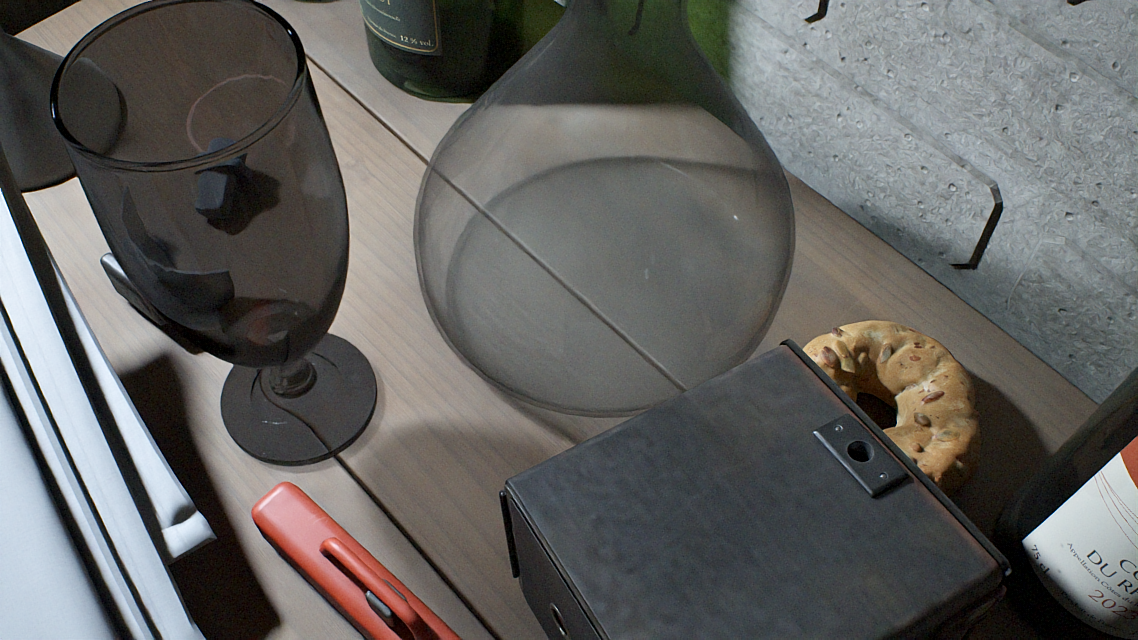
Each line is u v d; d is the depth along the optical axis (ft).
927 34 1.328
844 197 1.660
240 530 1.313
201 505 1.331
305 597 1.267
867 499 1.015
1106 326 1.385
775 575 0.970
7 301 1.179
